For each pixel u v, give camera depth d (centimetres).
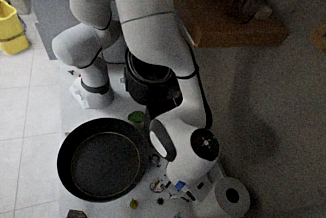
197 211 68.4
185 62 41.1
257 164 56.4
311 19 37.3
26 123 173.7
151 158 79.9
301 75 40.6
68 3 78.2
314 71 38.0
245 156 61.1
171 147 41.4
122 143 82.3
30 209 138.5
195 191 46.9
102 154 78.1
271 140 50.4
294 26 40.6
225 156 71.9
